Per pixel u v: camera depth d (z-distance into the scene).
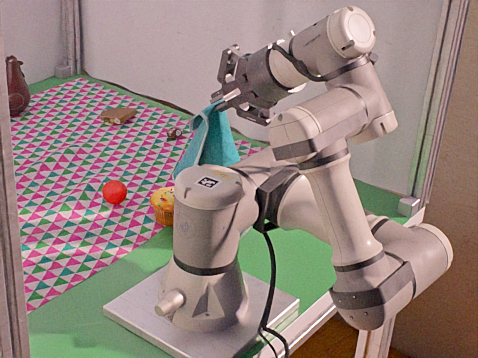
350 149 1.497
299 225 1.074
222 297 1.063
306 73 0.990
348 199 0.906
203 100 1.696
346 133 0.906
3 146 0.577
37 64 1.820
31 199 1.377
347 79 0.956
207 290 1.059
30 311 1.113
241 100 1.126
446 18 1.253
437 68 1.297
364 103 0.941
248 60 1.075
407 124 1.409
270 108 1.108
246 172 1.070
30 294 1.147
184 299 1.062
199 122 1.218
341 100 0.920
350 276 0.914
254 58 1.061
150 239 1.291
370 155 1.472
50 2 1.793
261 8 1.507
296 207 1.064
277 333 1.063
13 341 0.670
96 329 1.089
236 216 1.029
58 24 1.836
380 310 0.902
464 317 2.020
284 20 1.501
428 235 0.996
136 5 1.714
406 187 1.461
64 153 1.515
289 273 1.230
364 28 0.953
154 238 1.294
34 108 1.707
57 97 1.765
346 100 0.924
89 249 1.254
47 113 1.688
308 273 1.233
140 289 1.147
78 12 1.823
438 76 1.303
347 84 0.956
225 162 1.217
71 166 1.489
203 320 1.063
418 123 1.397
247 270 1.230
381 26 1.365
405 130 1.416
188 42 1.673
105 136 1.608
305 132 0.867
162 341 1.052
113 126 1.651
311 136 0.869
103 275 1.198
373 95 0.956
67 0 1.789
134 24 1.739
